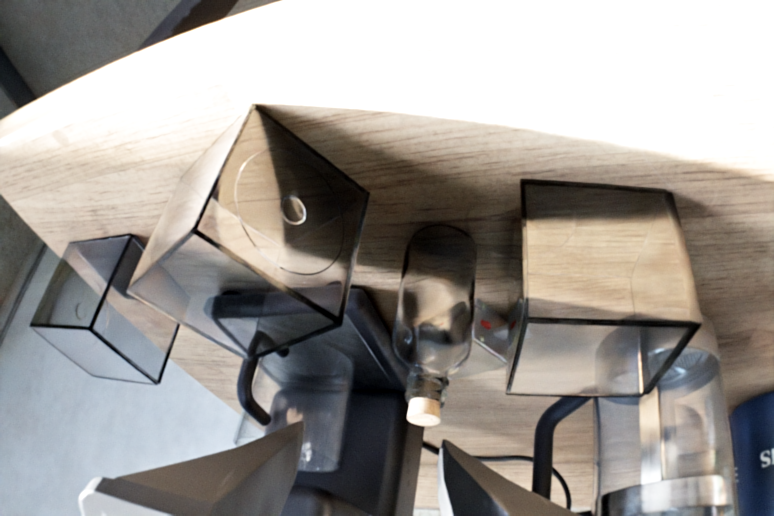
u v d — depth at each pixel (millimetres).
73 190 302
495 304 333
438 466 161
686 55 173
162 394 901
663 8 160
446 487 145
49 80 1355
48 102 272
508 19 180
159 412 878
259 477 114
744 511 359
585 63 188
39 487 839
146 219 316
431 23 187
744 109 184
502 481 124
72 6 1134
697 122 197
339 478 369
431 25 188
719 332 324
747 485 369
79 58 1282
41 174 293
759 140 194
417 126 230
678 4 157
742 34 157
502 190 253
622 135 212
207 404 859
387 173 256
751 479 366
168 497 86
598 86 195
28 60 1290
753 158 203
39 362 1071
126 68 245
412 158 246
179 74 221
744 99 180
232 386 531
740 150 201
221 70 218
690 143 206
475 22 184
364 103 224
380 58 204
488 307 336
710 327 302
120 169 280
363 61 206
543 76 198
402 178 257
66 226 338
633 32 172
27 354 1106
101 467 834
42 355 1083
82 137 261
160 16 1162
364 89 218
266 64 213
